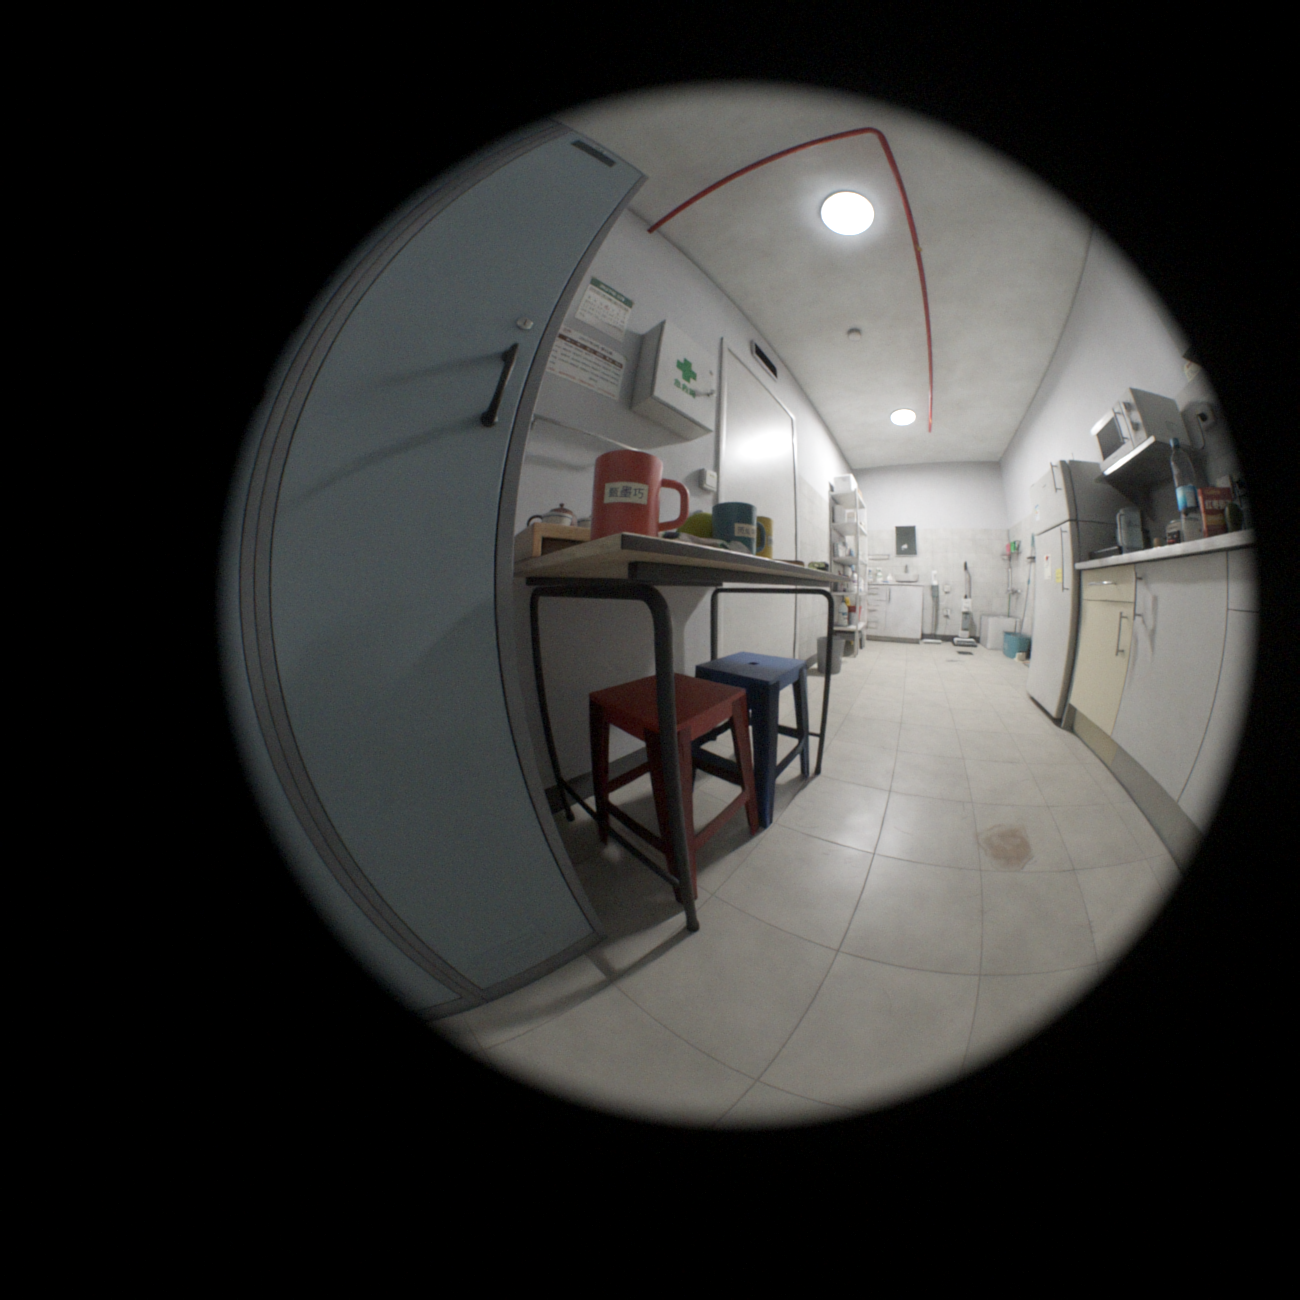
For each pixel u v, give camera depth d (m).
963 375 1.509
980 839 0.454
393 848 0.089
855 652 2.745
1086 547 0.752
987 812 0.541
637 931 0.325
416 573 0.162
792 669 0.803
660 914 0.377
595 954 0.247
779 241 0.756
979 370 1.373
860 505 3.086
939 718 1.250
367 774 0.095
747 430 1.458
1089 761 0.506
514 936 0.158
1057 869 0.229
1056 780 0.522
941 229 0.403
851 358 1.701
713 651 1.180
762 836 0.640
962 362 1.370
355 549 0.106
